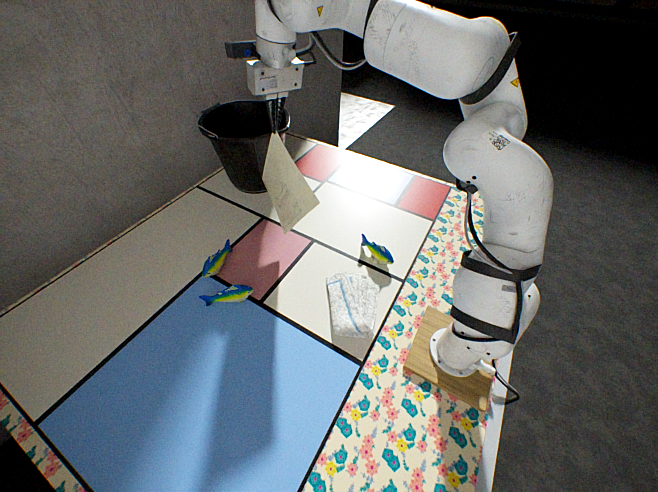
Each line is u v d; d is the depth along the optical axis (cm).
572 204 230.7
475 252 36.5
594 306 167.8
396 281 87.1
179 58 113.8
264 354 71.6
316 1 39.8
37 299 80.9
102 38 91.3
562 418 128.7
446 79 33.8
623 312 165.4
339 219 105.3
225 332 75.3
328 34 186.0
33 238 98.1
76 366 68.9
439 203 112.4
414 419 62.8
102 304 80.2
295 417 62.5
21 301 80.7
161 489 54.2
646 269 187.0
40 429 60.3
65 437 59.4
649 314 164.8
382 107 349.6
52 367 68.7
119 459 57.1
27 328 75.1
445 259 93.6
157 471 56.0
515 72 38.6
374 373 69.2
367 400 65.2
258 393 65.6
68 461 56.8
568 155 281.6
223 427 61.1
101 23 89.6
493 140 32.6
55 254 105.8
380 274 88.8
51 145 91.7
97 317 77.6
